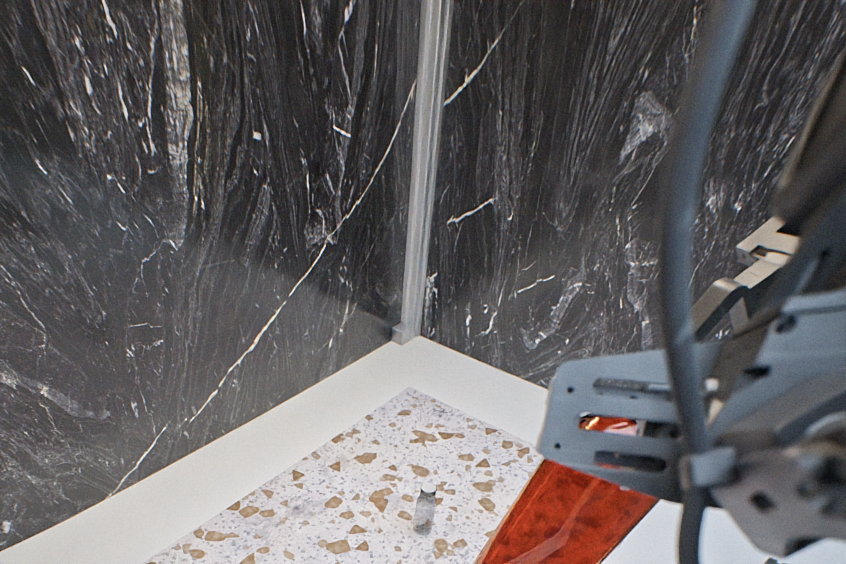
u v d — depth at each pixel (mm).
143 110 695
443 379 1221
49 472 780
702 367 214
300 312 1020
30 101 632
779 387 182
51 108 642
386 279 1188
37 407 727
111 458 845
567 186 979
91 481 838
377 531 874
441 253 1187
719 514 969
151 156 711
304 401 1116
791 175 189
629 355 217
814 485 127
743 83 840
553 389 225
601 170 942
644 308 1008
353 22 879
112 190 692
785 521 150
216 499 896
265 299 936
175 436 923
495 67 972
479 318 1221
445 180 1097
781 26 818
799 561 901
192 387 901
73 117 654
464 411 1139
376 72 937
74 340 722
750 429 169
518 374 1245
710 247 915
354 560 827
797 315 178
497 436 1084
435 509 922
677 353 147
